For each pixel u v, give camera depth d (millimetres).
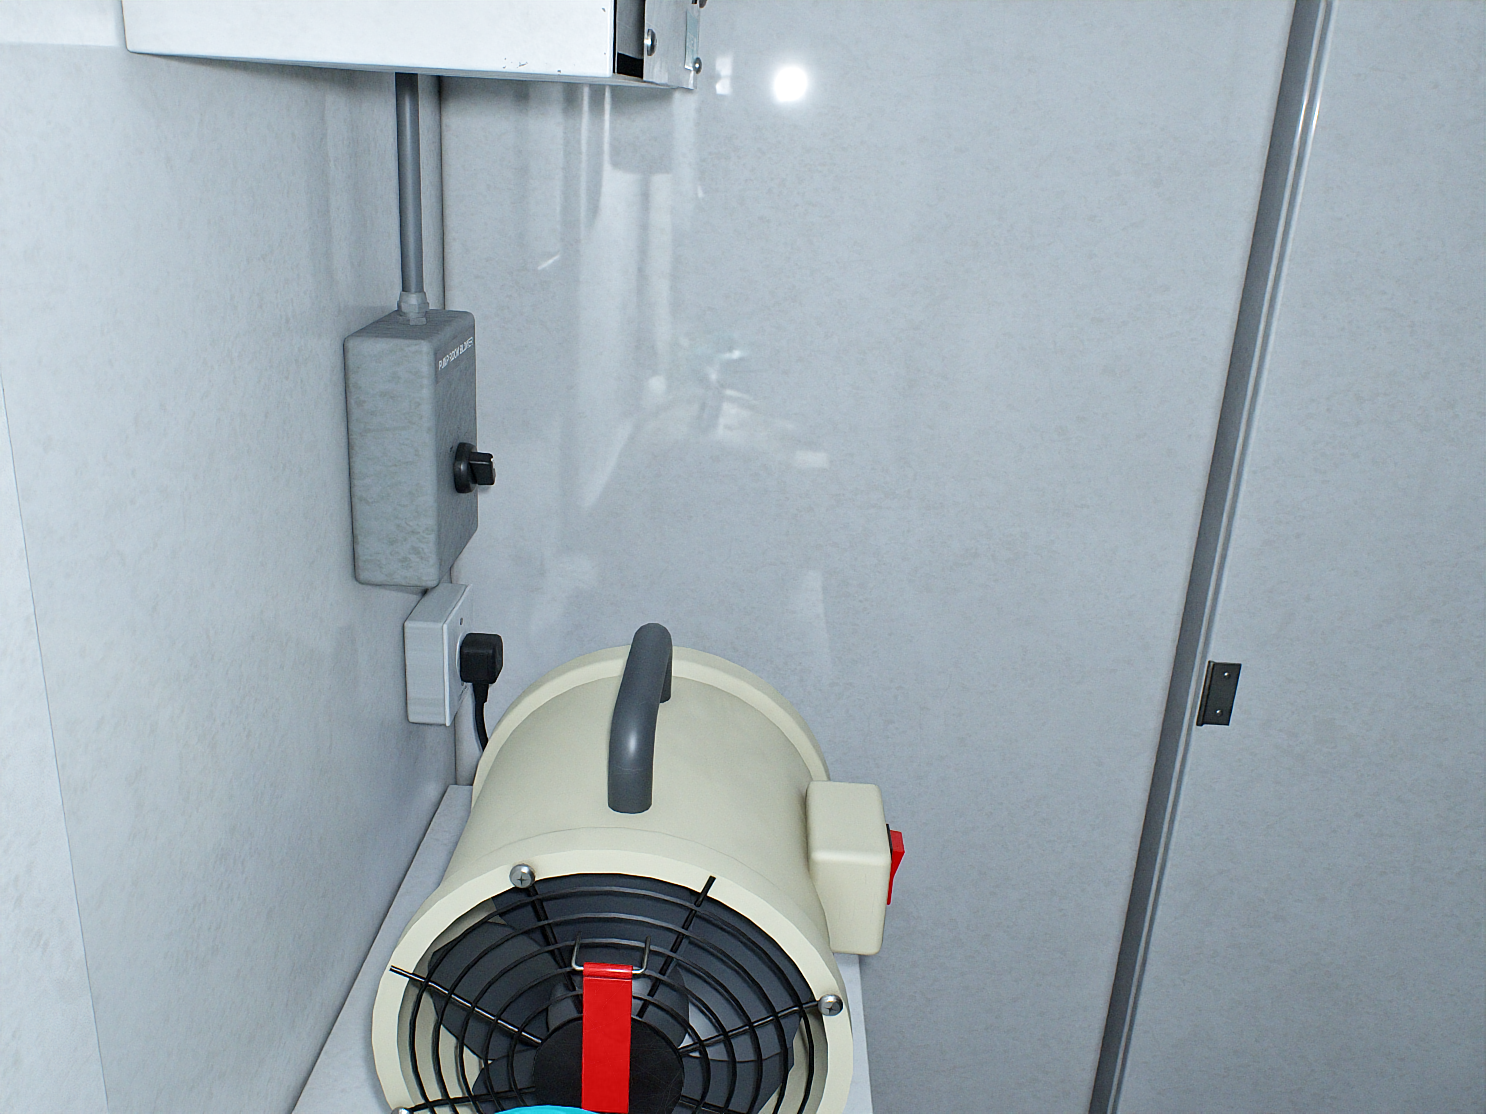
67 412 457
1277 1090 1235
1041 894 1142
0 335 414
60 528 457
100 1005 507
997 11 898
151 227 511
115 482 495
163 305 526
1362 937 1173
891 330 976
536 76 565
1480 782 1116
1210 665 1080
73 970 446
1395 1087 1230
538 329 983
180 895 576
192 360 556
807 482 1019
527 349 989
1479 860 1142
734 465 1016
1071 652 1062
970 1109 1227
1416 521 1037
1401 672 1082
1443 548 1044
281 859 704
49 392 445
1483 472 1021
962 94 917
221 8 474
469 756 1111
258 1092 688
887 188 940
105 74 468
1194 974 1192
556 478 1023
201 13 475
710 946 579
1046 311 968
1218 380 982
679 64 647
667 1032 619
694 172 941
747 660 1073
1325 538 1044
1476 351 989
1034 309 967
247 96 596
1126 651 1060
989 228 948
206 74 551
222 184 575
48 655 454
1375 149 941
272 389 650
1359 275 972
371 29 475
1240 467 1035
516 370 994
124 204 488
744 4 901
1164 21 897
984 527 1027
